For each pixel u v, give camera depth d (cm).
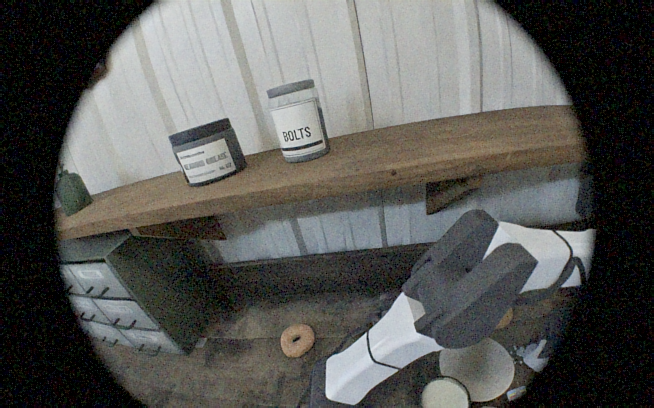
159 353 61.3
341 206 59.5
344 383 30.7
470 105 43.5
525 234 21.3
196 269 68.5
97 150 59.1
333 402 32.3
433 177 26.3
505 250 18.7
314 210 60.9
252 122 49.9
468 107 44.0
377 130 46.0
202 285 69.9
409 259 60.7
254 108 48.8
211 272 71.4
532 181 50.6
